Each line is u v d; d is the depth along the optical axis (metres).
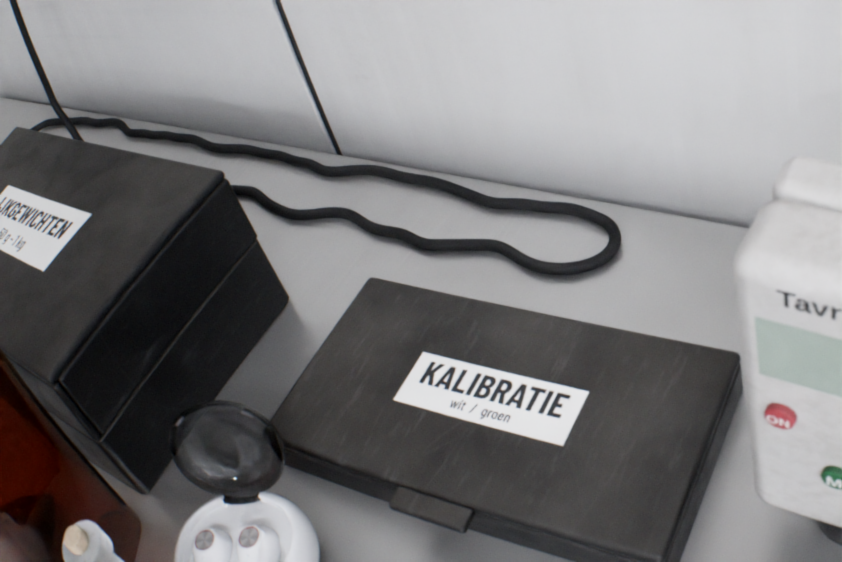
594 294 0.491
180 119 0.670
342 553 0.387
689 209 0.536
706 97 0.473
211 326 0.448
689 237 0.515
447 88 0.536
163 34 0.601
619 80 0.485
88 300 0.378
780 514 0.387
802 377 0.284
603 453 0.386
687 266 0.499
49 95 0.595
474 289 0.501
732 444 0.415
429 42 0.514
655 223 0.526
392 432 0.402
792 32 0.427
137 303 0.395
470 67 0.517
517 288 0.499
